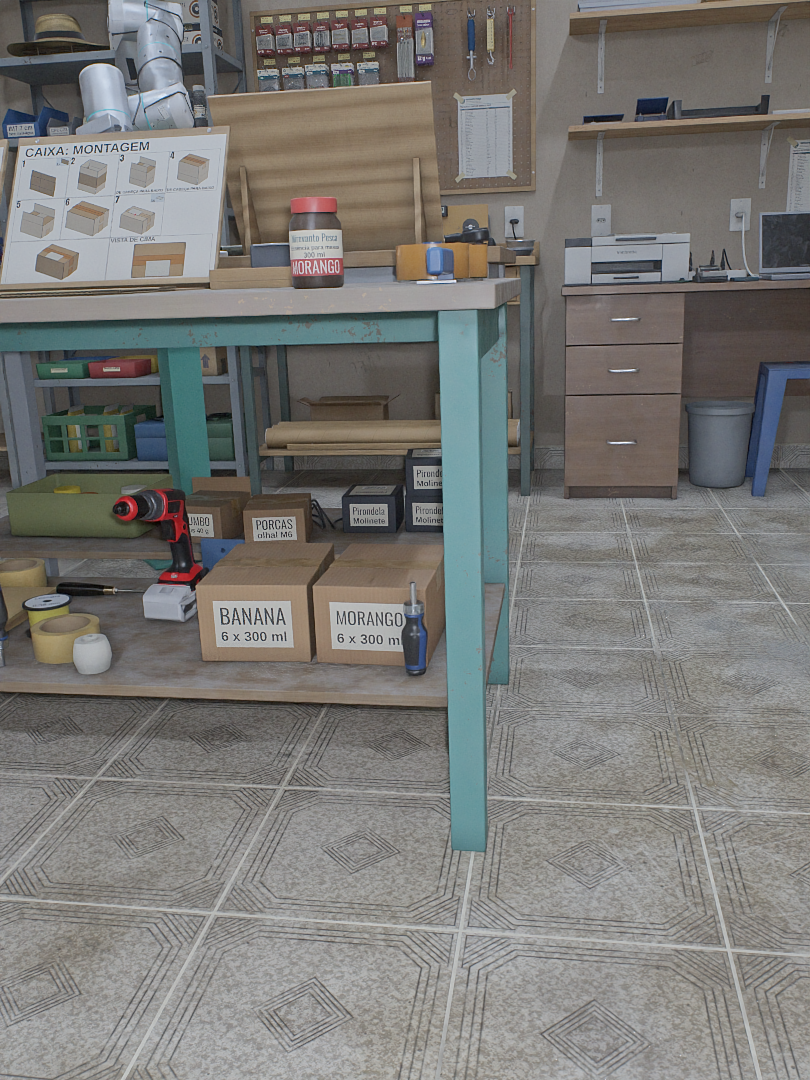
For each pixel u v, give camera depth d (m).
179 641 1.673
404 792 1.591
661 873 1.355
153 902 1.331
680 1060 1.036
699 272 3.370
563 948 1.212
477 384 1.239
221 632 1.563
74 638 1.592
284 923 1.278
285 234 2.036
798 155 3.673
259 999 1.145
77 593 1.922
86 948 1.243
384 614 1.513
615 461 3.490
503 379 1.825
